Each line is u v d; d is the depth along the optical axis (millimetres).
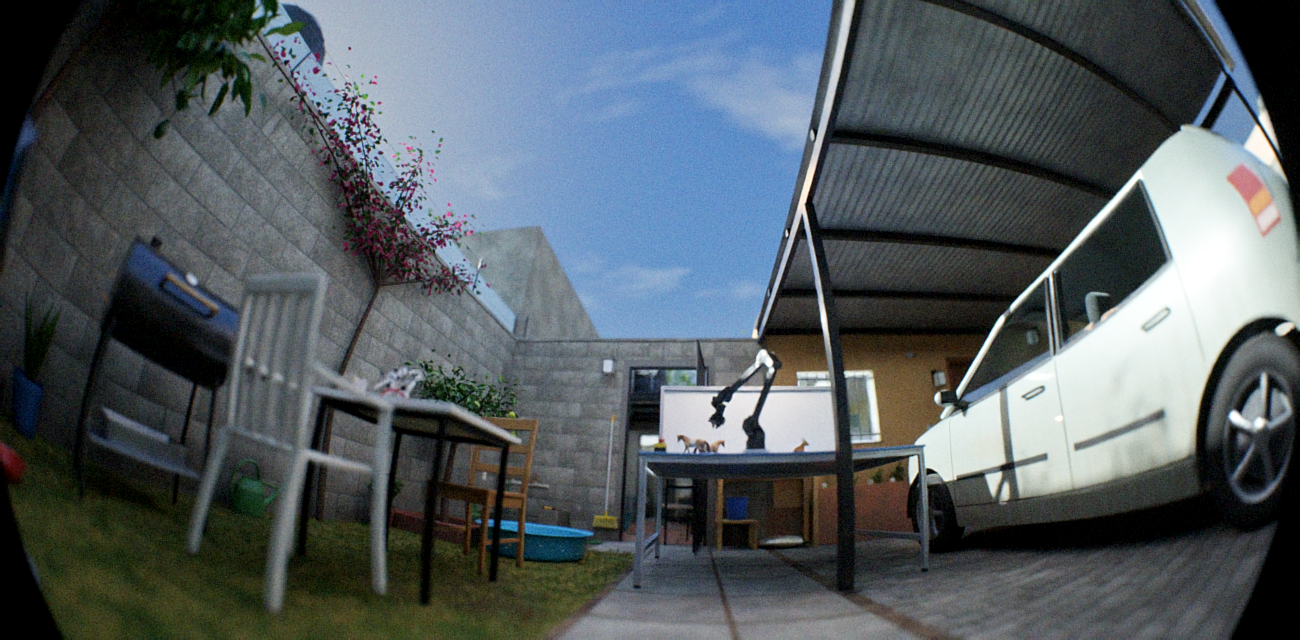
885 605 1170
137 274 540
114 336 482
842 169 2348
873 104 1818
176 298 728
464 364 3943
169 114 733
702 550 3501
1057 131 1487
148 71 478
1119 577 465
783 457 1974
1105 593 444
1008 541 1751
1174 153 393
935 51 1386
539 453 4563
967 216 2515
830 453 1938
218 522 904
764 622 1186
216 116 1051
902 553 2320
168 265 703
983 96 1524
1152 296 611
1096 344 936
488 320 4463
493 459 4470
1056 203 2056
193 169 1000
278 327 844
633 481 8905
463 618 991
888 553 2428
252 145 1365
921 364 4391
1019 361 3696
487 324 4440
